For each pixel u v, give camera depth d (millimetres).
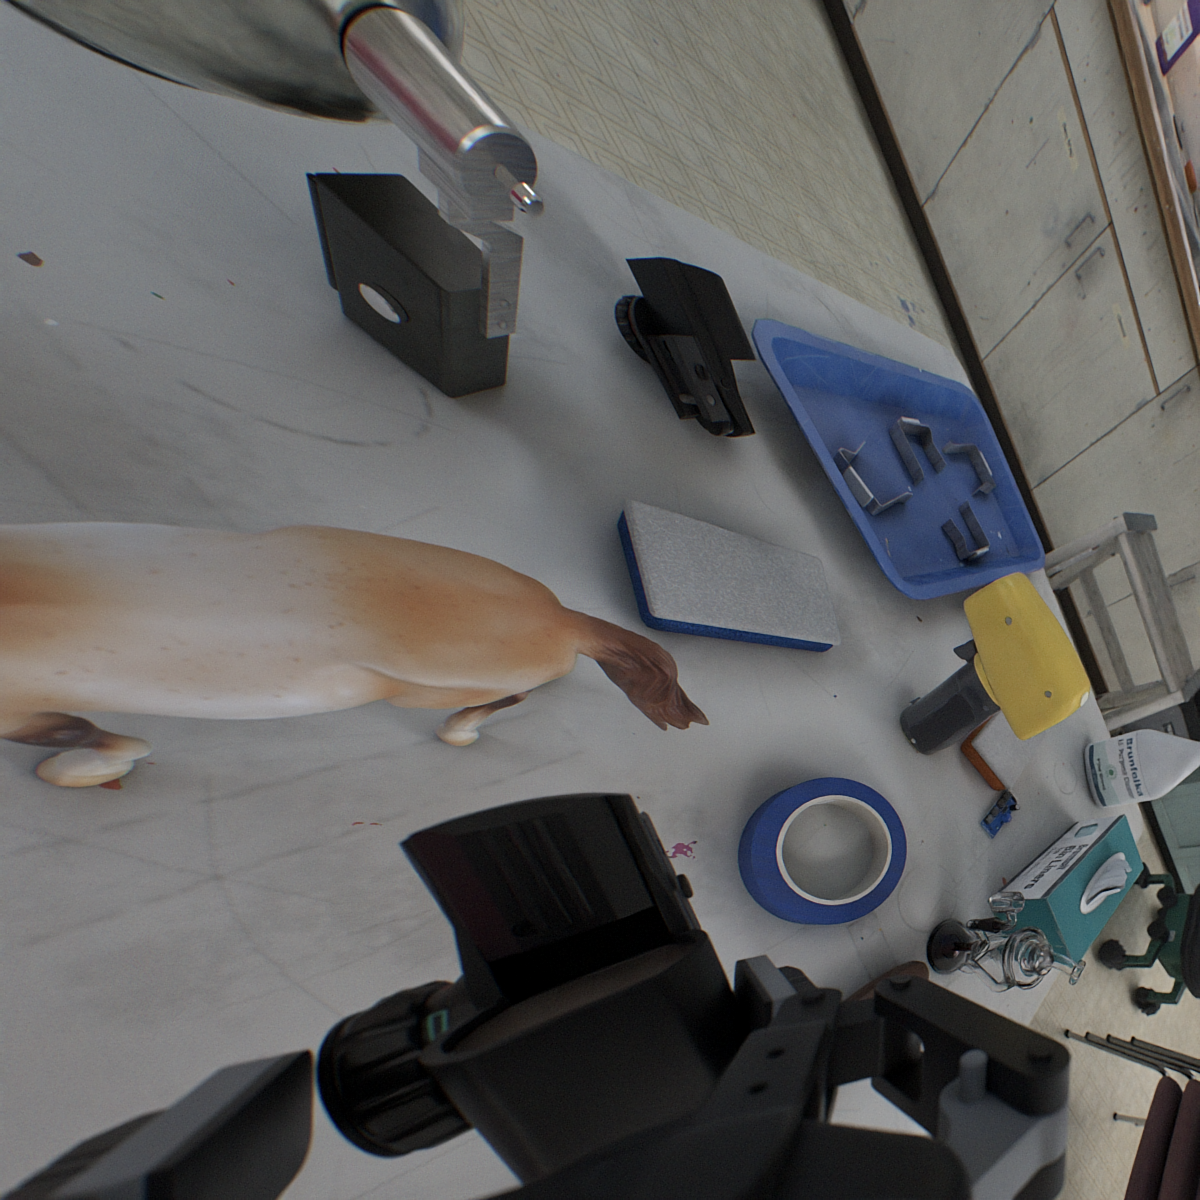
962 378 562
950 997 103
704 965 98
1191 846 2356
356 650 121
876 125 1507
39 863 135
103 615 98
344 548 121
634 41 944
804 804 301
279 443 178
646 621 257
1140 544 968
